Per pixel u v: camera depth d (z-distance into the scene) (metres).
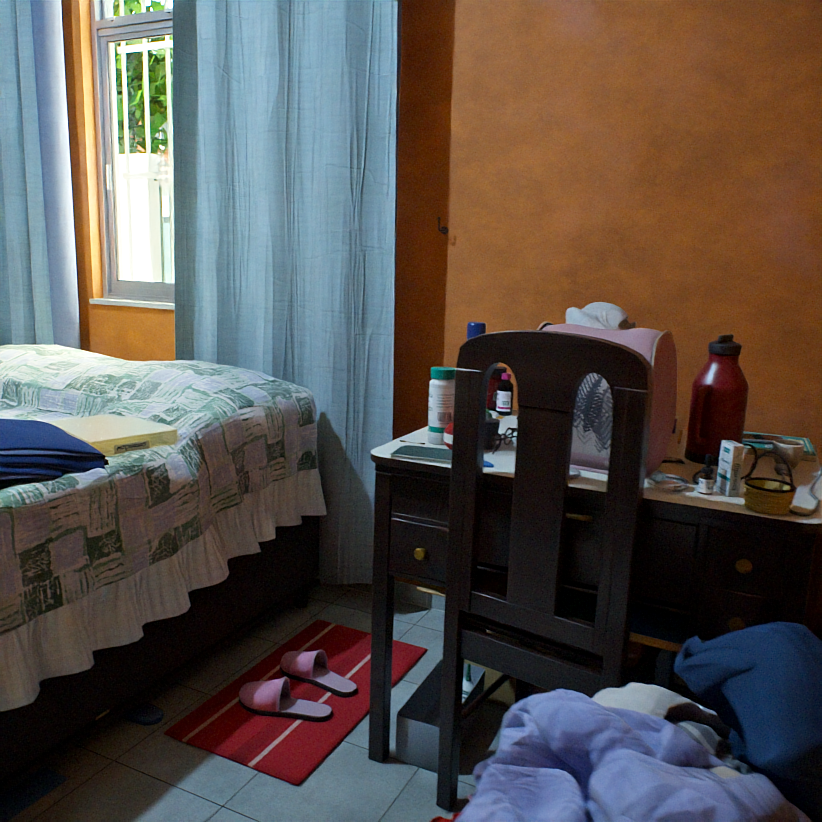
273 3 2.361
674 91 2.032
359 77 2.311
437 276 2.417
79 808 1.619
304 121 2.452
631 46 2.061
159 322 2.960
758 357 2.045
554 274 2.252
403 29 2.336
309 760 1.787
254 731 1.891
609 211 2.154
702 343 2.102
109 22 2.896
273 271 2.521
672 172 2.066
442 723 1.618
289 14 2.384
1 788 1.549
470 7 2.235
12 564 1.492
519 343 1.392
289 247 2.522
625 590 1.339
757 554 1.352
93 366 2.410
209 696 2.048
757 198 1.986
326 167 2.379
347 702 2.029
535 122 2.205
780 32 1.905
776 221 1.975
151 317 2.974
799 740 0.804
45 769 1.733
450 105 2.309
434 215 2.388
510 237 2.292
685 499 1.398
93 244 3.064
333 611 2.570
